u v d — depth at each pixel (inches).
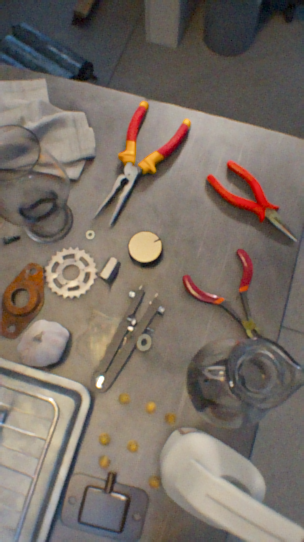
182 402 20.30
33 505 18.86
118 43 72.37
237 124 25.08
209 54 71.29
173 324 21.46
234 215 23.27
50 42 68.27
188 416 20.10
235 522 9.93
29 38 69.17
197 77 69.77
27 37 69.28
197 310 21.66
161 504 18.93
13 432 19.88
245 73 69.92
